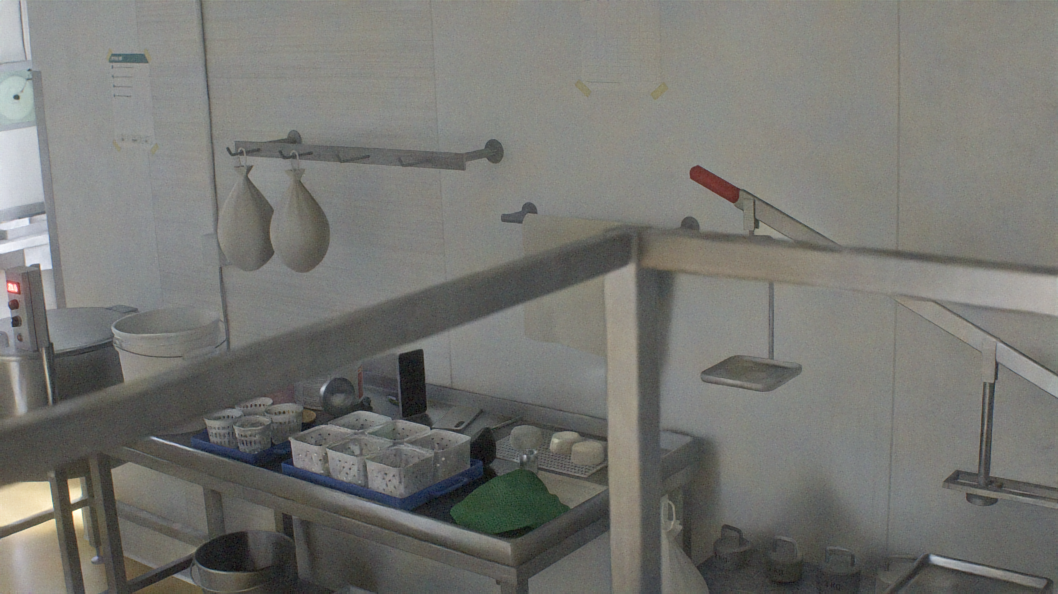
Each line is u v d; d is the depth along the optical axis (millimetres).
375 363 3619
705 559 3071
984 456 2201
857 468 2774
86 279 4424
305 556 3996
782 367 2502
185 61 3856
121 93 4082
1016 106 2400
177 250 4067
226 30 3715
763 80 2721
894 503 2735
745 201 2389
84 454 591
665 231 919
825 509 2843
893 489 2730
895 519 2741
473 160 3251
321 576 3969
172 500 4381
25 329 3425
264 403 3228
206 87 3806
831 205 2686
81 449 590
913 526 2717
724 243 880
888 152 2583
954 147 2495
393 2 3303
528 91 3103
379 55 3370
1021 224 2443
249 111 3724
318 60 3510
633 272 927
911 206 2577
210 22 3751
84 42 4157
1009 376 2520
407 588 3738
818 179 2692
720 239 884
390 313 743
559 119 3065
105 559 3398
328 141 3550
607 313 948
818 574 2689
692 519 3071
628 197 2993
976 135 2462
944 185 2524
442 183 3330
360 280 3586
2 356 3646
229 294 3951
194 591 4312
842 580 2648
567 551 2579
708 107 2815
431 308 770
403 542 2629
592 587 3306
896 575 2582
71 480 5346
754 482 2943
